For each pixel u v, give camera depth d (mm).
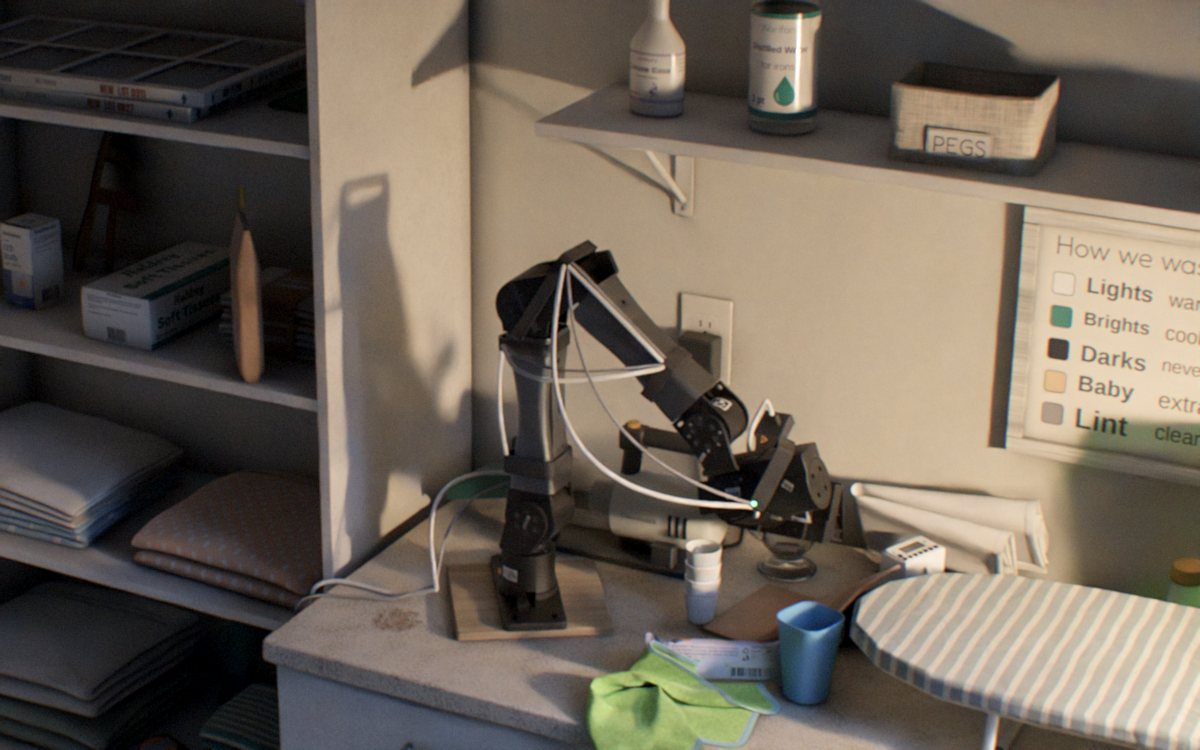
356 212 2734
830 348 2791
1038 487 2700
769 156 2514
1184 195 2338
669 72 2641
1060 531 2702
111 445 3261
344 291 2740
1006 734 2365
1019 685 2263
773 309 2816
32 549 3120
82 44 3061
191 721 3340
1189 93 2456
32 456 3216
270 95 2884
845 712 2447
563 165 2908
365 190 2744
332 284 2713
